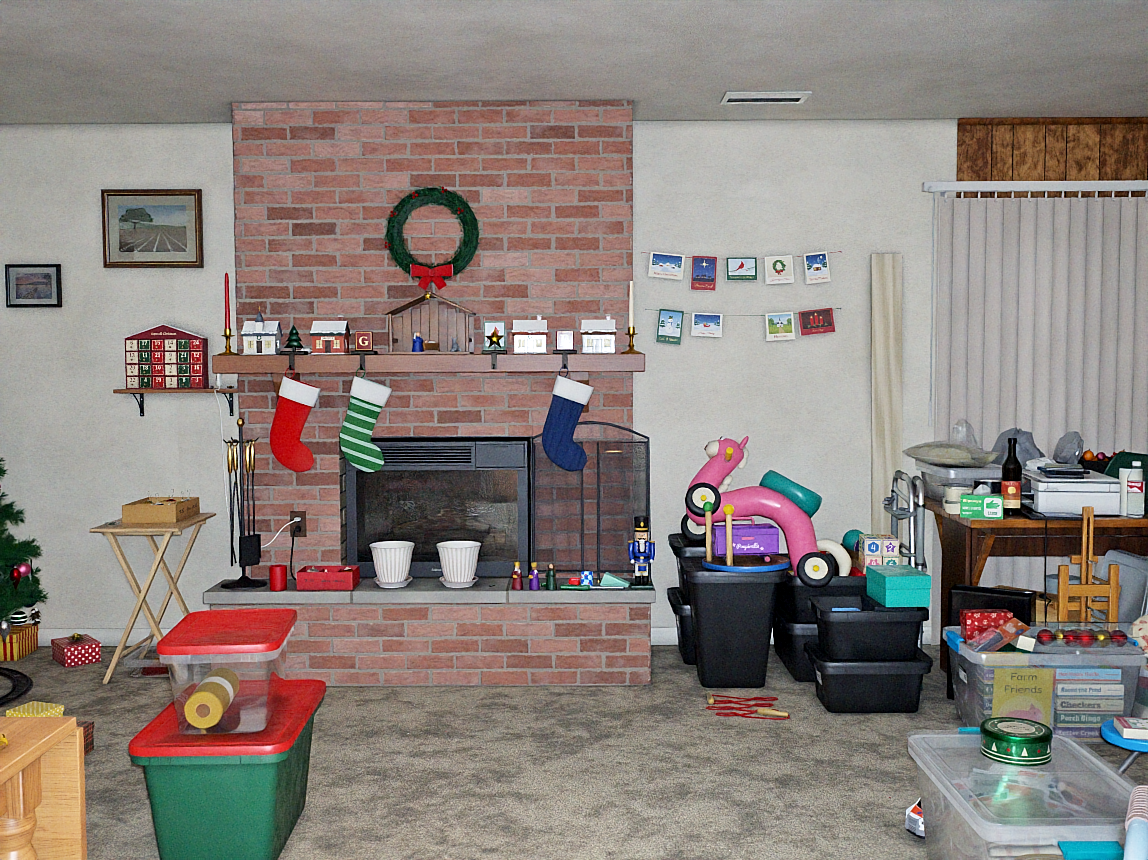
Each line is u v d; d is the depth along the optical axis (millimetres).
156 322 5315
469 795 3521
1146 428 5218
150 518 4860
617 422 4912
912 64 4260
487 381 4904
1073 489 4442
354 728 4169
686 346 5307
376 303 4885
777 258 5253
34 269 5290
